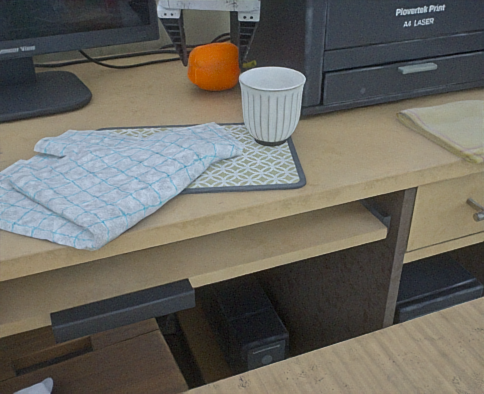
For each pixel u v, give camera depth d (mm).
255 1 776
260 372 662
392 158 716
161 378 783
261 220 636
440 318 738
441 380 652
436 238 816
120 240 578
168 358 814
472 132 766
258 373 661
